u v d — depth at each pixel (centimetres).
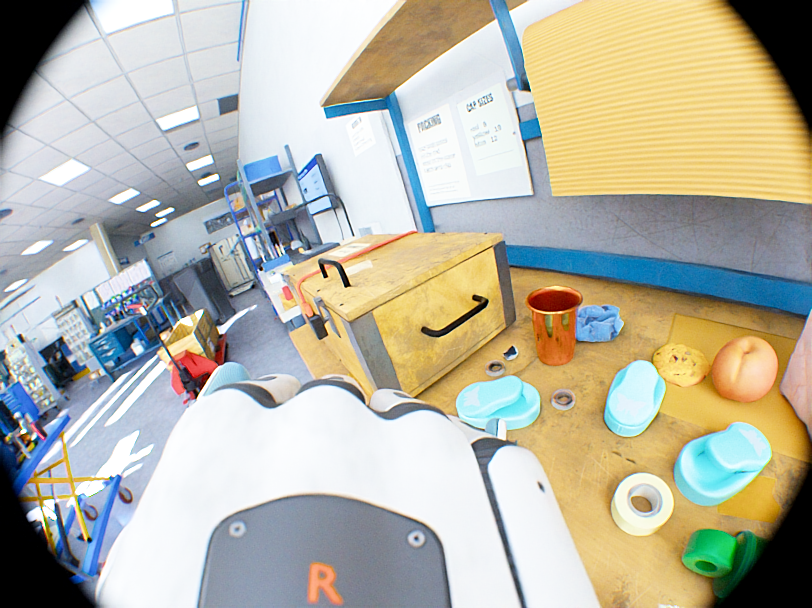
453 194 81.1
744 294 27.9
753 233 25.8
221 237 973.0
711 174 17.6
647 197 40.3
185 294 415.9
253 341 327.0
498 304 45.1
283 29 118.6
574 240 58.2
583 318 41.9
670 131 19.3
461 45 54.0
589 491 20.6
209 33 153.3
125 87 152.1
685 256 38.1
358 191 129.4
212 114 305.8
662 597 9.6
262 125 247.3
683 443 19.6
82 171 221.7
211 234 948.5
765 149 11.9
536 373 37.9
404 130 83.7
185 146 356.6
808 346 12.2
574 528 18.1
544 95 28.8
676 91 16.6
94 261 511.7
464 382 41.2
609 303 46.4
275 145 234.1
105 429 210.4
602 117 24.6
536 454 26.6
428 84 69.1
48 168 162.5
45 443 71.3
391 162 97.3
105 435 198.7
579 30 20.7
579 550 16.2
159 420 207.7
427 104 73.6
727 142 14.9
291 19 106.6
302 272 60.5
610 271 49.9
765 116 10.6
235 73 237.0
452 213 89.0
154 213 635.0
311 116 141.5
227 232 982.6
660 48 15.4
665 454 19.8
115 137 212.9
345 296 35.9
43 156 141.1
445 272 37.5
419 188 91.2
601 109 24.2
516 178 61.0
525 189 60.5
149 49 129.6
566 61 24.0
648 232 42.9
